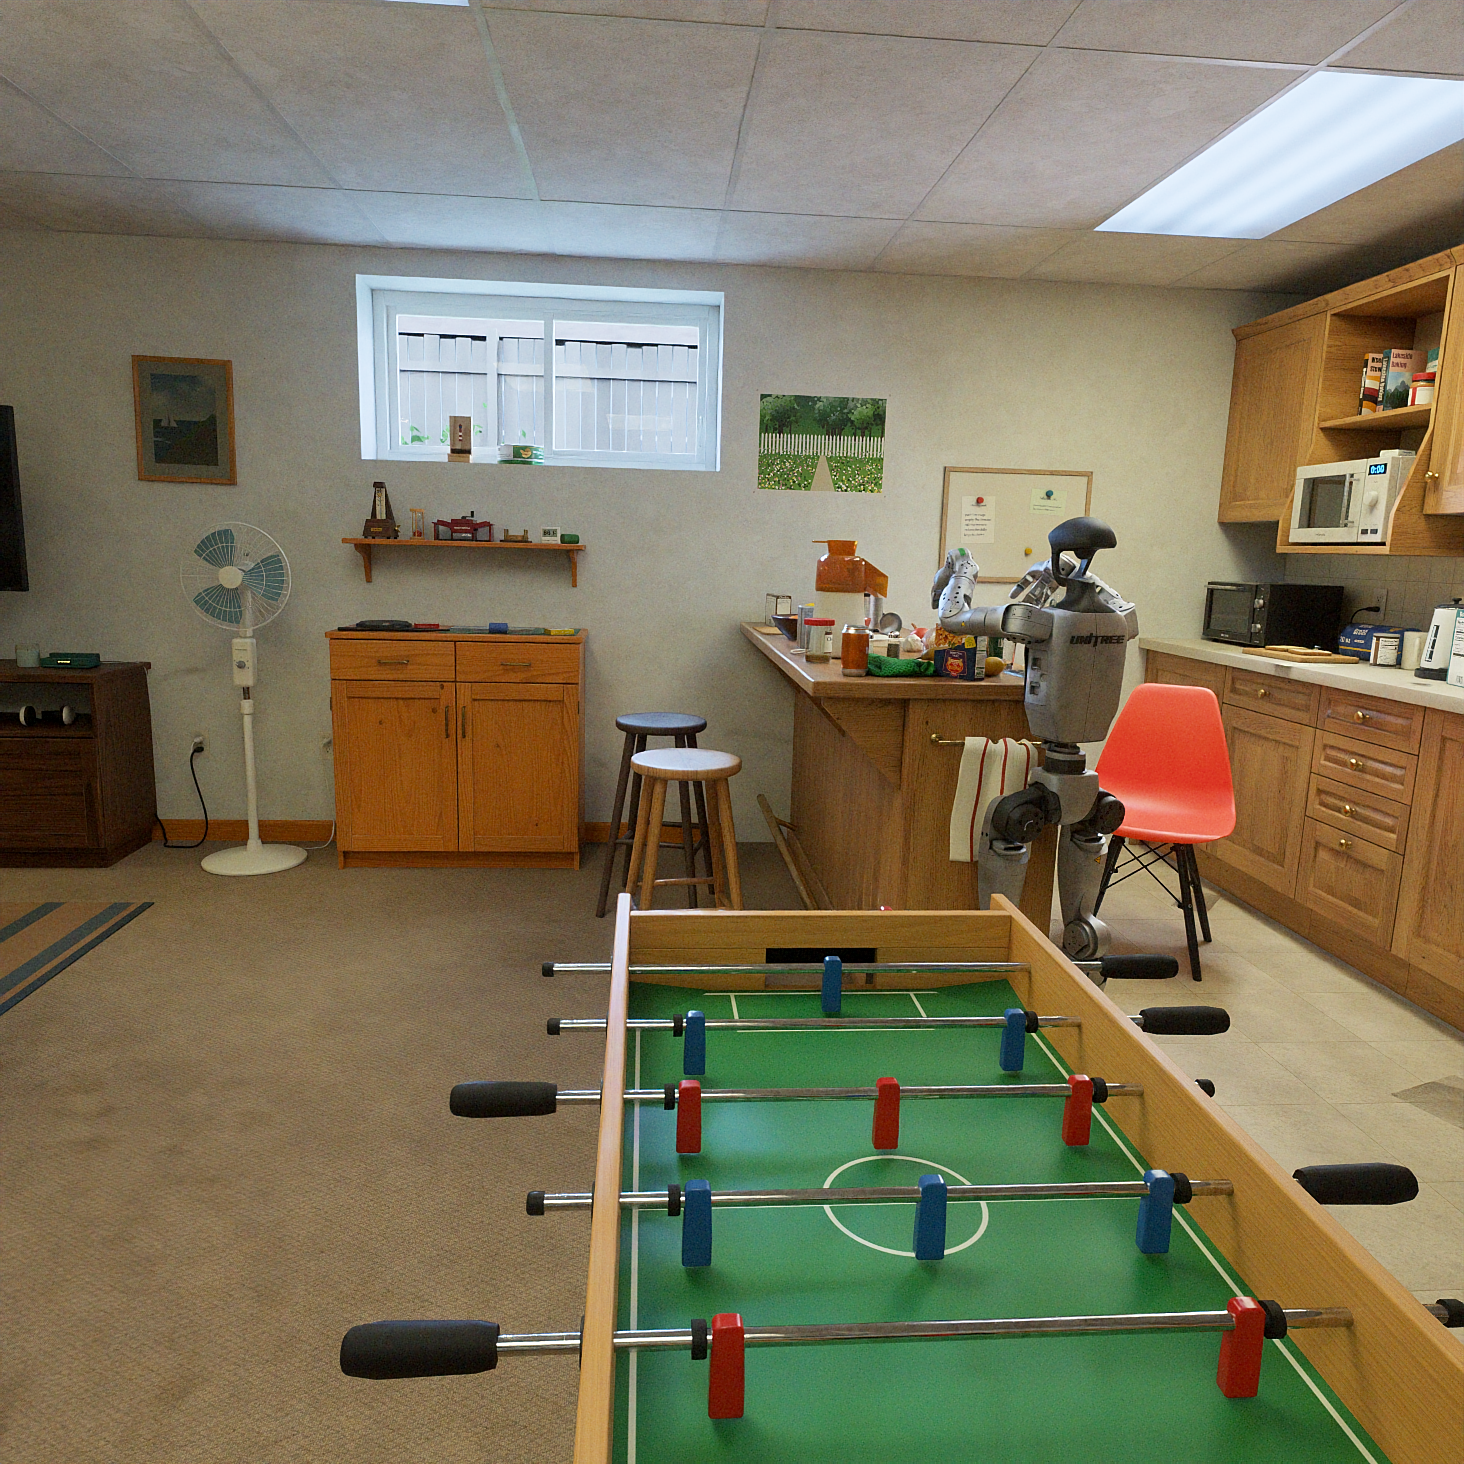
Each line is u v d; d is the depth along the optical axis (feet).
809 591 14.096
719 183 10.323
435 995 9.437
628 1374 2.426
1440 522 10.615
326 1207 6.414
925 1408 2.354
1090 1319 2.333
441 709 12.611
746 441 13.689
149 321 12.876
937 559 14.157
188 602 12.381
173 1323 5.439
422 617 13.754
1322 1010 9.645
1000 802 7.590
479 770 12.816
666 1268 2.786
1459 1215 6.648
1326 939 11.024
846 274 13.424
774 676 14.260
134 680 13.201
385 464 13.385
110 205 11.563
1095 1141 3.450
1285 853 11.443
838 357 13.596
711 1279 2.749
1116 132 8.813
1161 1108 3.255
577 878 12.843
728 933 4.502
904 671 8.321
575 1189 6.662
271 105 8.730
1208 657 12.766
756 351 13.502
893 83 8.011
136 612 13.460
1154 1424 2.328
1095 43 7.296
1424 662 10.294
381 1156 6.959
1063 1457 2.236
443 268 13.035
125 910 11.285
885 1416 2.329
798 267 13.295
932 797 8.280
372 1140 7.140
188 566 13.412
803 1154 3.329
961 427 13.876
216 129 9.303
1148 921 11.884
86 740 12.279
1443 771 9.200
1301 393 12.570
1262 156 9.246
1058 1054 4.045
